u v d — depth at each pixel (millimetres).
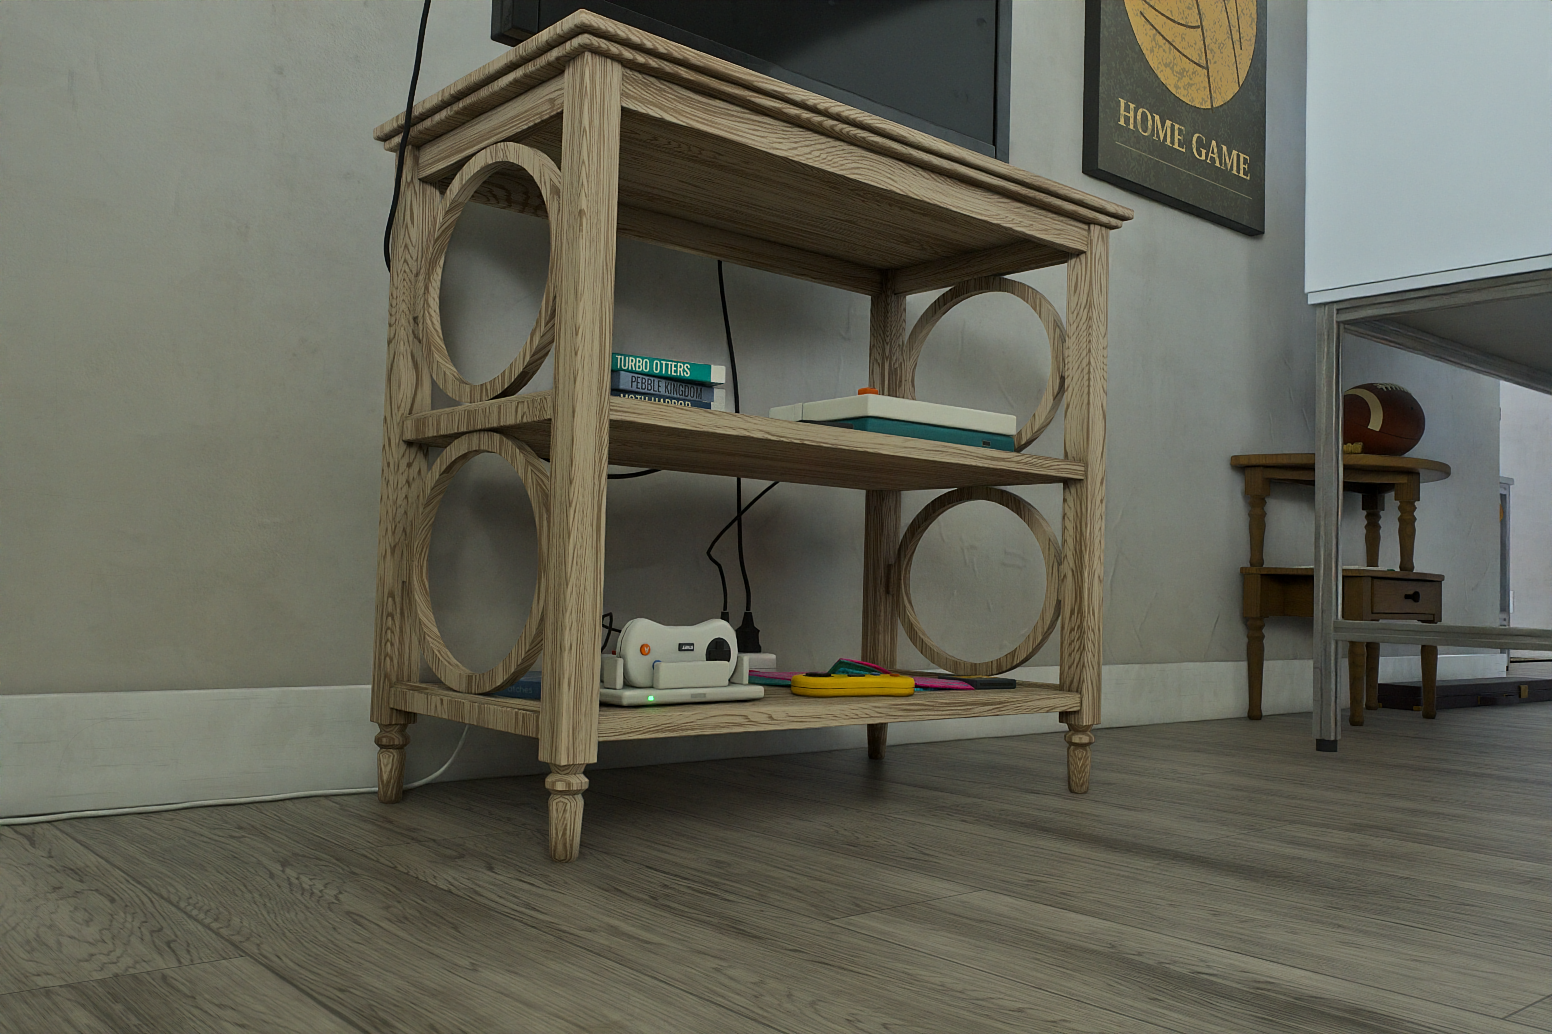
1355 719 2624
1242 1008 785
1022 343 2306
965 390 2204
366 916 936
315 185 1481
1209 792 1661
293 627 1456
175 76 1385
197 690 1377
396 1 1549
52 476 1302
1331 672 2151
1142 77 2501
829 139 1350
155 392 1366
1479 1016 784
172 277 1379
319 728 1459
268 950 845
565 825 1131
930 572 2139
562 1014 738
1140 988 819
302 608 1463
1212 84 2665
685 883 1069
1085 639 1611
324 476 1482
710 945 888
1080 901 1048
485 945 871
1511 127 1969
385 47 1539
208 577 1398
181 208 1387
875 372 1912
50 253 1304
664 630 1294
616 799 1472
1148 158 2509
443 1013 733
